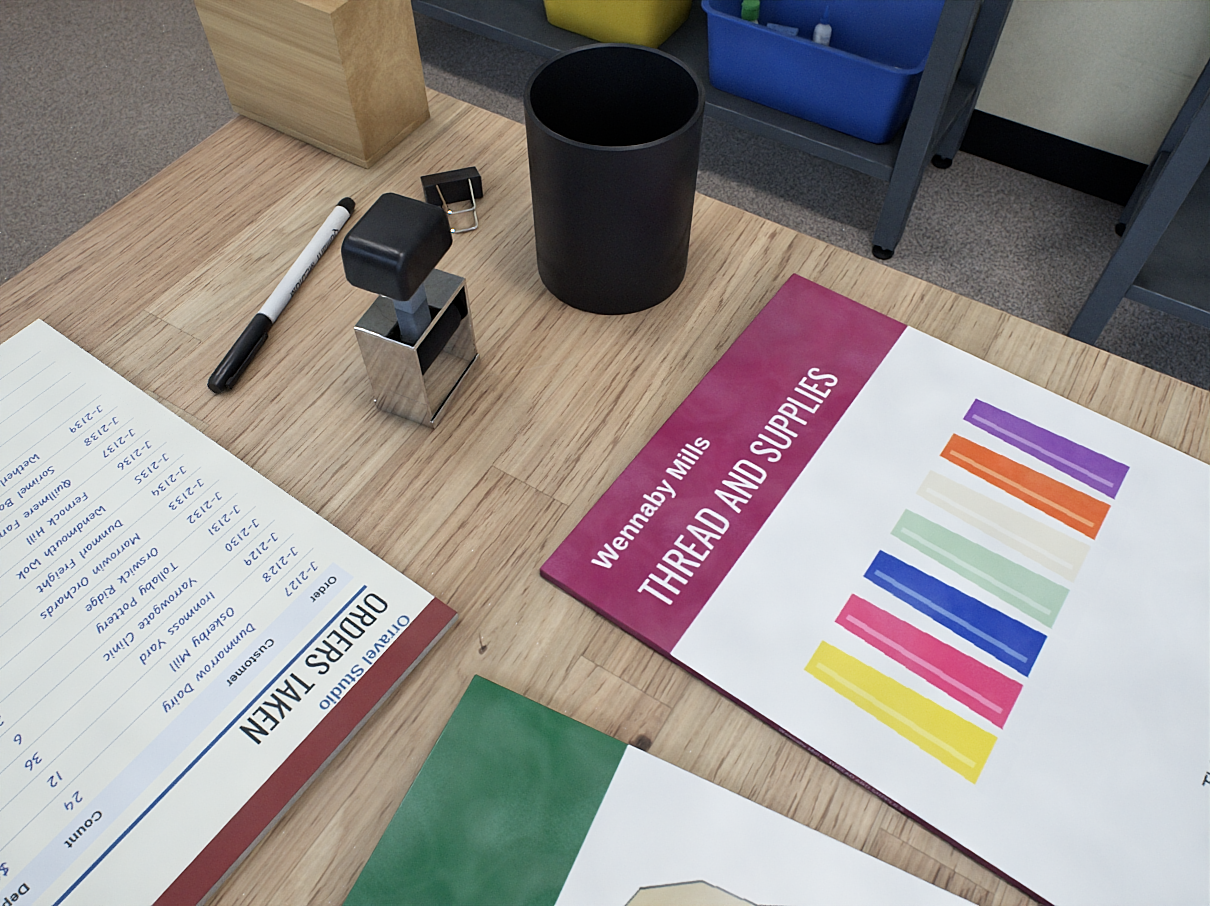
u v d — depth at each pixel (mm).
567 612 387
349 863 331
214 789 341
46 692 363
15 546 401
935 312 483
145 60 2236
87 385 452
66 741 352
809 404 441
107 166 2008
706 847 327
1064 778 341
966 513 406
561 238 453
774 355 459
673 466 421
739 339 465
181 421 439
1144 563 392
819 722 354
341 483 424
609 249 447
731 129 2071
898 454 424
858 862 324
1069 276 1802
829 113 1716
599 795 338
